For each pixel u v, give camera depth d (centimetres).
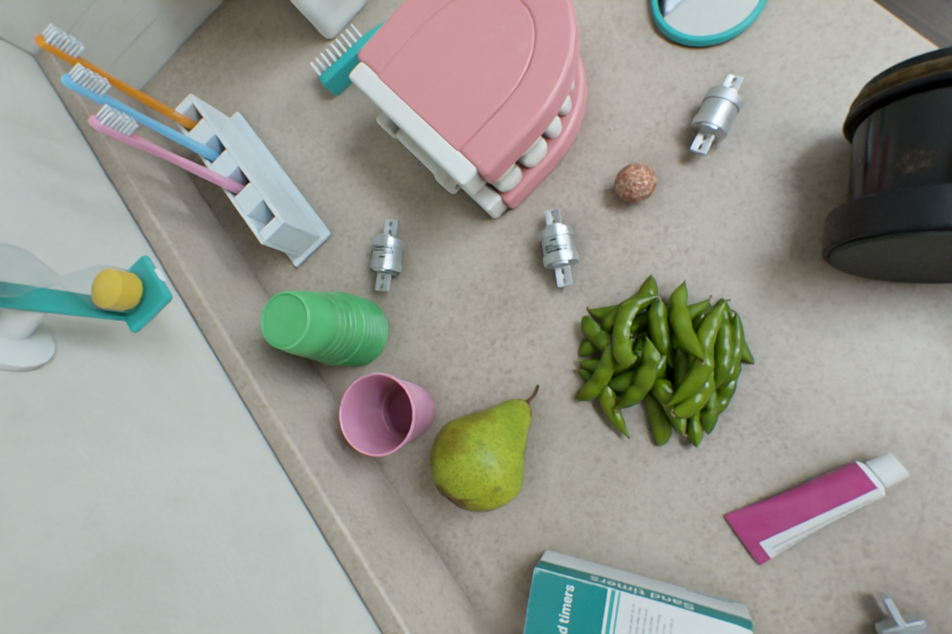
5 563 23.6
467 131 41.0
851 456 39.5
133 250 46.3
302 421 44.9
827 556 39.3
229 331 45.5
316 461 42.6
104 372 34.8
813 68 43.3
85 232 42.9
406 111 42.7
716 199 44.3
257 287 55.0
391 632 37.7
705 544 41.6
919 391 38.8
